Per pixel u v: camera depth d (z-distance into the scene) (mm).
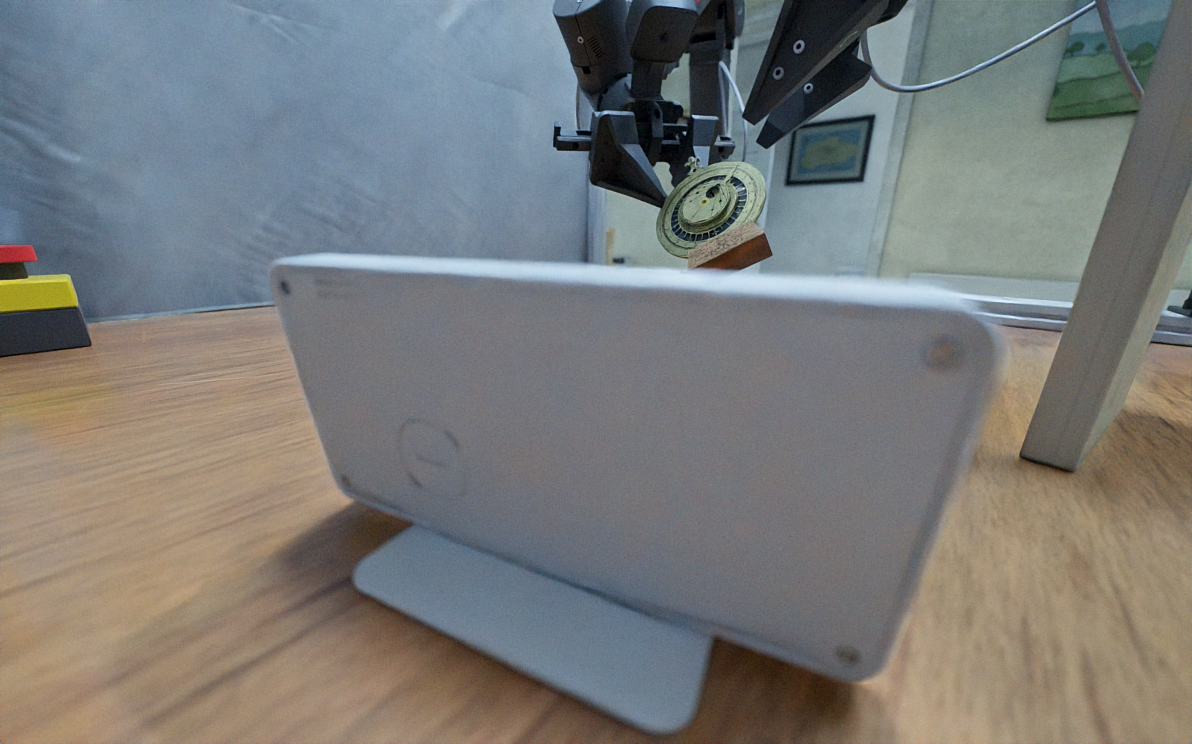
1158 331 449
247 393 247
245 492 152
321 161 565
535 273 82
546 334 84
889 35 2860
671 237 325
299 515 141
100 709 80
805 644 86
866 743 79
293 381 269
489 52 707
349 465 133
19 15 357
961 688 89
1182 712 84
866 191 3156
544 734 80
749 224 283
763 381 70
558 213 915
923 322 57
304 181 559
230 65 480
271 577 115
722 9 572
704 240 307
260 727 79
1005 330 499
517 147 785
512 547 114
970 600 113
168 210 465
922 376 60
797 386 68
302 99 536
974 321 55
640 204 2999
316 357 119
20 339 309
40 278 324
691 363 74
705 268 298
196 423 206
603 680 86
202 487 154
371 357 109
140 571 114
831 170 3260
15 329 306
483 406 98
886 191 2065
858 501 70
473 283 86
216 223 501
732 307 67
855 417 66
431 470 116
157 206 456
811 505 74
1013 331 494
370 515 142
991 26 1716
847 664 84
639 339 76
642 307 73
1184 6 135
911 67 1897
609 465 90
